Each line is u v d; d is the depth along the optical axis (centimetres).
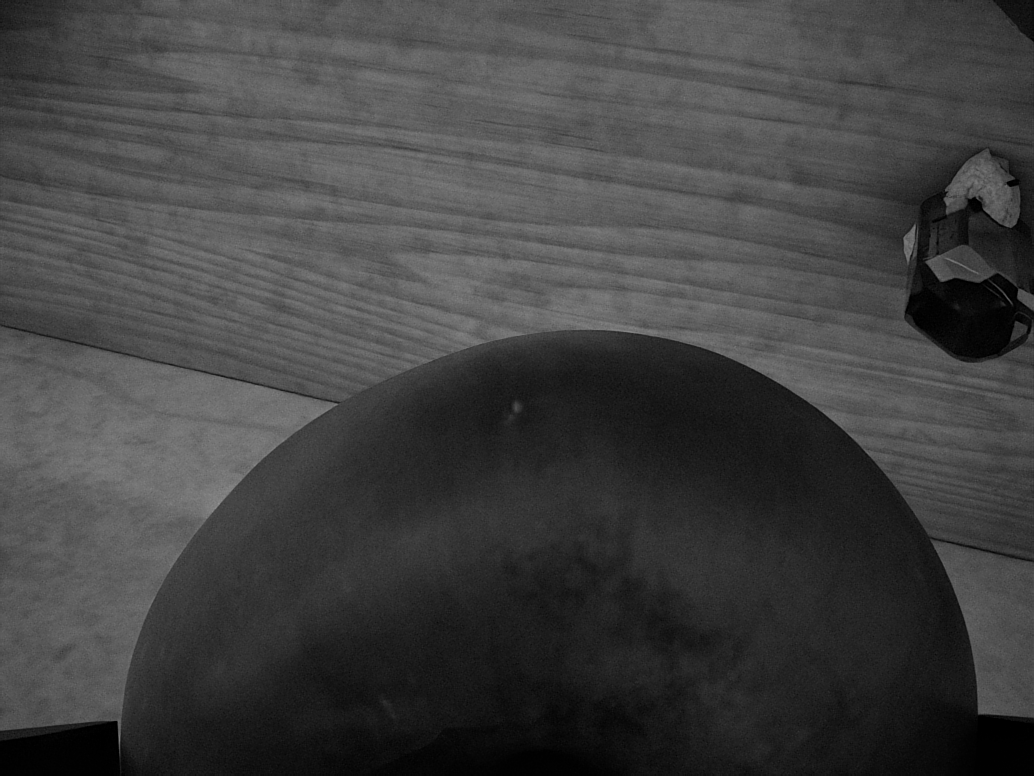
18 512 30.1
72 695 25.0
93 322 36.4
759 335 29.5
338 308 33.2
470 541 7.5
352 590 7.5
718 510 7.6
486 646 7.3
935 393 28.8
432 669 7.4
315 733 7.5
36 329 37.3
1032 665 27.2
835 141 26.6
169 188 33.0
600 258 29.8
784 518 7.8
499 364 8.6
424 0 28.0
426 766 7.7
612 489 7.6
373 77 29.4
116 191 33.6
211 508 30.6
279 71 30.1
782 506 7.8
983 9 24.3
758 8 25.7
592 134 28.3
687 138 27.6
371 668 7.4
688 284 29.4
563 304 30.8
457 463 7.8
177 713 8.0
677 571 7.4
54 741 8.3
